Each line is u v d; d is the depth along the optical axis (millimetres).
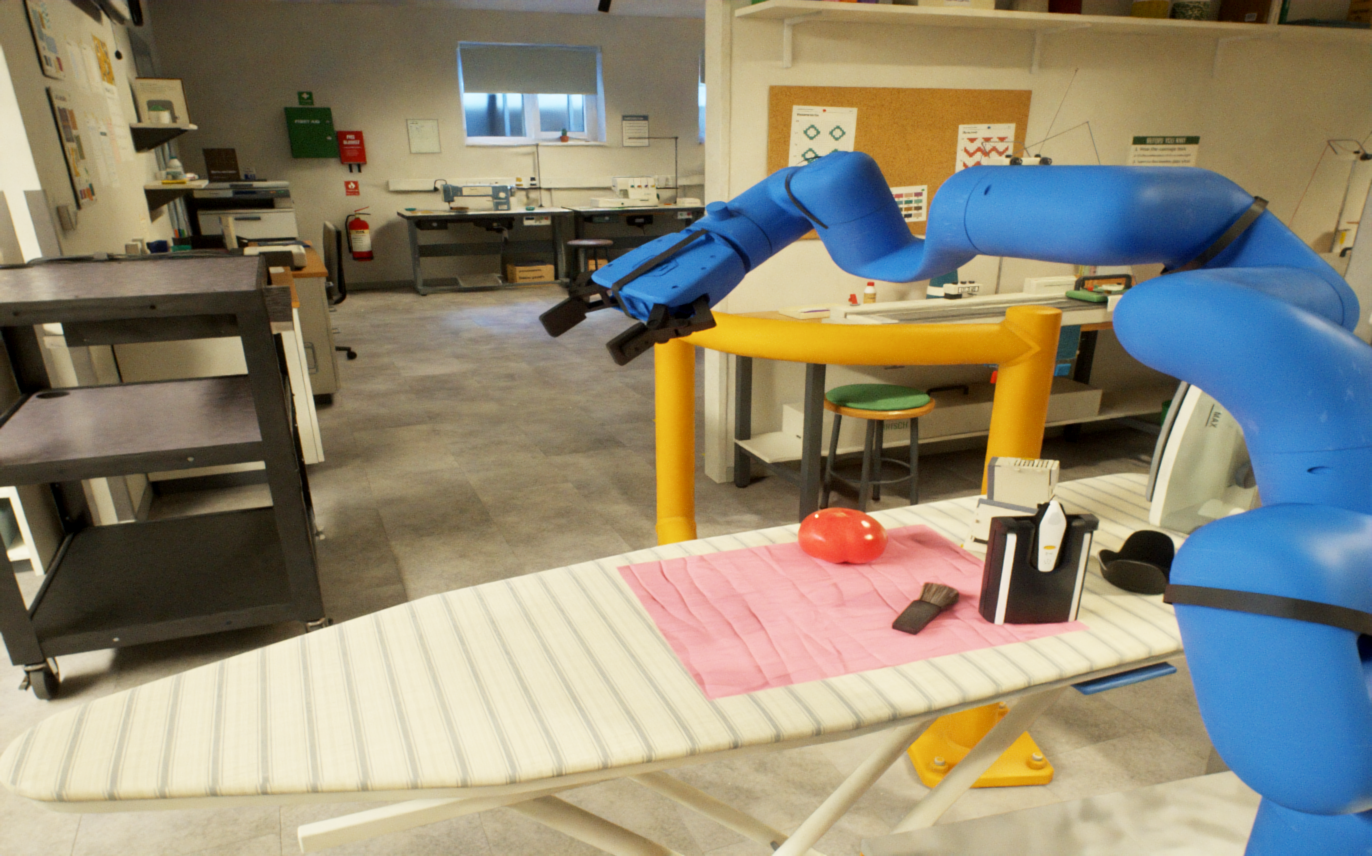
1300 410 531
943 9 2632
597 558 2667
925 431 3142
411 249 7320
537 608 869
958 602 876
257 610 2037
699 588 905
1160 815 780
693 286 815
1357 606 481
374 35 6974
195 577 2199
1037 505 1020
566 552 2707
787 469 2897
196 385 2371
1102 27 2958
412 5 6940
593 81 7707
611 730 688
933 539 1015
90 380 2614
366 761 656
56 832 1610
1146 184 614
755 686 742
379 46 7013
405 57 7102
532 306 6787
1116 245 623
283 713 710
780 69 2776
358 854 1559
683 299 813
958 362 1472
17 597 1852
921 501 3082
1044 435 3714
